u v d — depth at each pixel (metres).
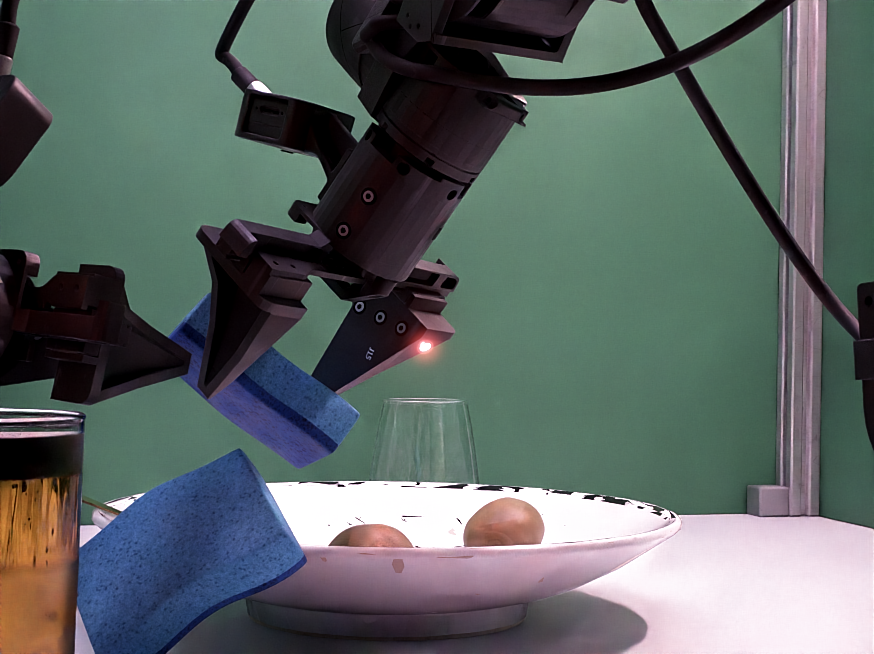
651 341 1.385
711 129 0.701
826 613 0.896
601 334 1.371
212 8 1.274
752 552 1.152
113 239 1.252
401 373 1.320
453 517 0.996
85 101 1.246
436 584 0.731
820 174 1.399
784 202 1.411
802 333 1.394
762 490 1.384
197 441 1.271
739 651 0.781
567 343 1.362
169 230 1.265
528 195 1.352
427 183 0.719
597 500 0.960
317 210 0.747
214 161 1.275
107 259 1.251
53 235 1.239
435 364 1.328
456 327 1.333
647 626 0.846
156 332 0.707
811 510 1.396
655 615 0.880
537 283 1.354
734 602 0.928
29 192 1.233
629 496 1.379
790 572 1.054
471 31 0.702
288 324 0.715
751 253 1.413
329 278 0.754
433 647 0.779
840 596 0.957
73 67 1.243
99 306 0.626
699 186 1.398
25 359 0.666
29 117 0.664
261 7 1.286
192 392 1.270
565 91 0.651
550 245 1.358
